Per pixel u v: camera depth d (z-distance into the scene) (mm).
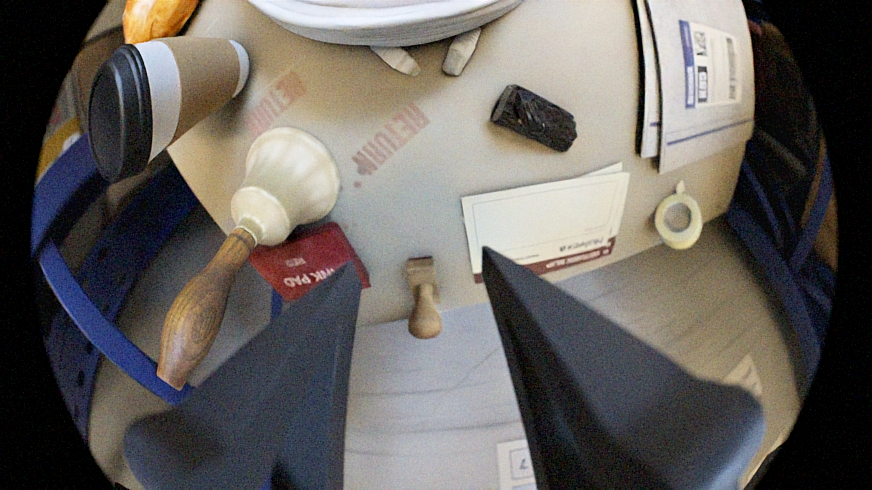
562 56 117
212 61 68
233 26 84
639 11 76
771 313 108
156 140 52
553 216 196
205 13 67
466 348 335
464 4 62
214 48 67
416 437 258
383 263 230
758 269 166
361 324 304
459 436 246
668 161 144
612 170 168
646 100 120
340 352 56
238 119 130
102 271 93
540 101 128
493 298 64
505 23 106
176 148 130
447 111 144
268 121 136
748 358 111
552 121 136
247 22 86
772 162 221
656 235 224
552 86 131
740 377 107
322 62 116
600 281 328
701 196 185
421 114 145
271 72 114
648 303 267
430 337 198
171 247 529
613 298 300
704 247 266
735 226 186
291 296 237
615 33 98
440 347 350
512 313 50
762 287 145
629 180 177
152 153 54
